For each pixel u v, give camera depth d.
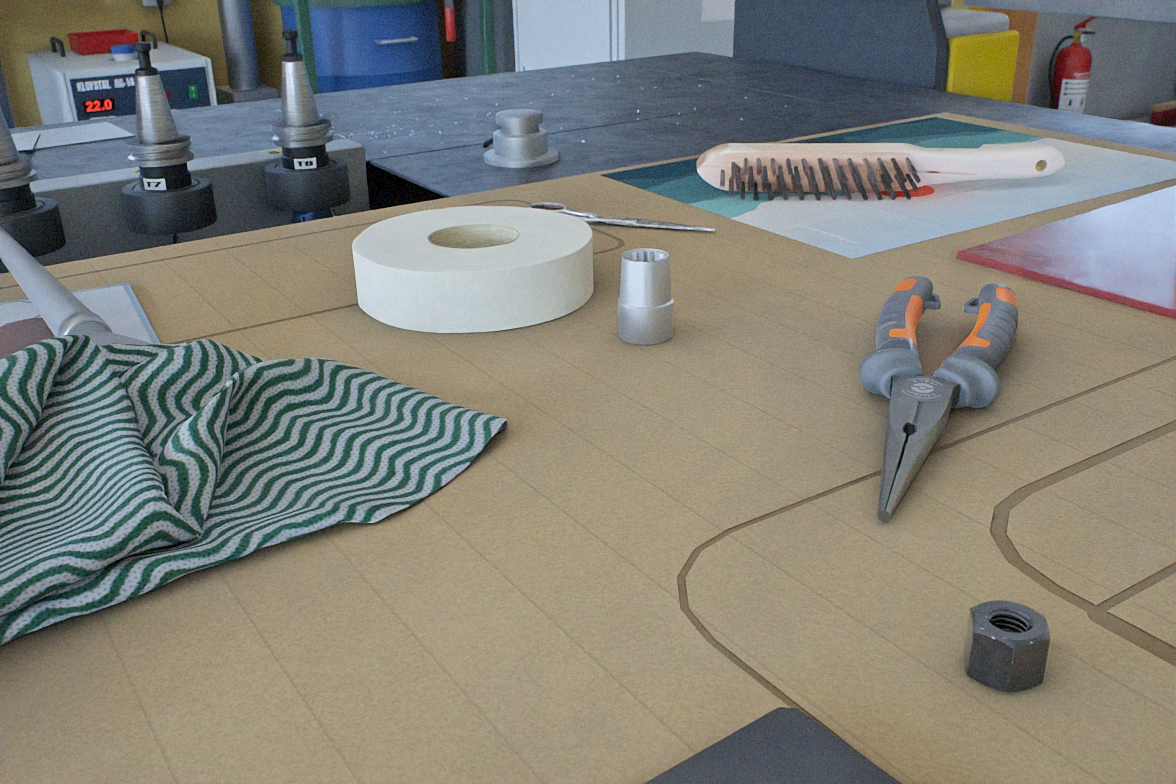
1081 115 1.246
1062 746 0.323
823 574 0.405
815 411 0.529
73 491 0.445
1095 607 0.384
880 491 0.446
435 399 0.533
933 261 0.734
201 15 3.768
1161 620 0.376
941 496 0.455
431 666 0.361
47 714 0.343
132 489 0.419
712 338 0.617
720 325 0.635
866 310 0.653
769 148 0.894
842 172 0.879
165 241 0.980
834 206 0.861
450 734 0.332
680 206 0.870
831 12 1.567
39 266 0.641
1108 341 0.603
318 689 0.352
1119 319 0.632
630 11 2.162
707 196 0.895
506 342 0.617
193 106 3.216
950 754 0.321
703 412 0.531
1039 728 0.330
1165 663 0.356
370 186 1.468
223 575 0.411
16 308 0.675
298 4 3.286
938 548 0.419
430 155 1.118
